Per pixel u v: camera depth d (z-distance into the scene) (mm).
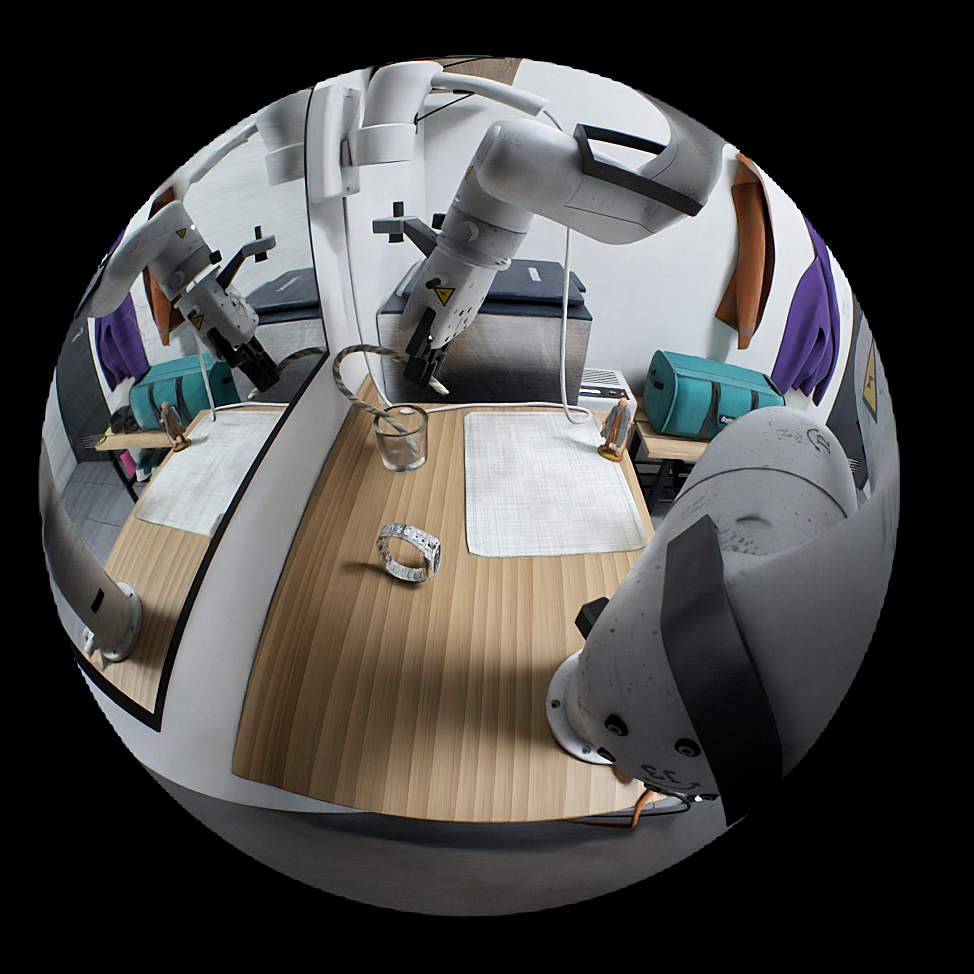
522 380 738
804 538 77
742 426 136
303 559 389
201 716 205
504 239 299
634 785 264
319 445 464
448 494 525
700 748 62
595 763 286
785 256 920
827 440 107
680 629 63
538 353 695
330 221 401
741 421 142
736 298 1082
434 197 1000
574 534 473
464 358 711
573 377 725
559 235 1071
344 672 352
